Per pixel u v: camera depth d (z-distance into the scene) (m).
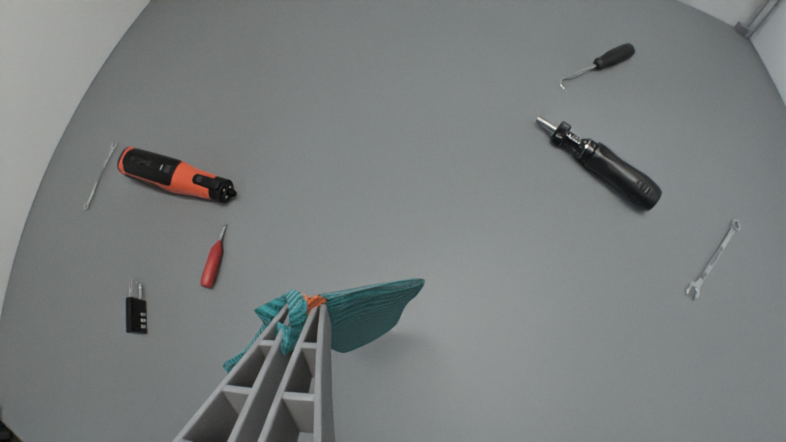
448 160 0.408
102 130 0.467
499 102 0.435
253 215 0.395
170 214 0.402
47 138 0.442
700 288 0.341
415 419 0.317
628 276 0.352
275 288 0.365
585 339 0.333
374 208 0.391
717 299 0.334
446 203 0.390
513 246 0.370
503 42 0.476
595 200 0.384
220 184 0.375
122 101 0.486
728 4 0.485
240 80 0.472
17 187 0.389
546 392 0.318
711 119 0.427
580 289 0.351
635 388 0.311
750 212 0.370
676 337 0.325
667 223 0.371
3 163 0.349
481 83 0.447
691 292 0.340
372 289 0.122
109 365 0.337
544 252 0.366
